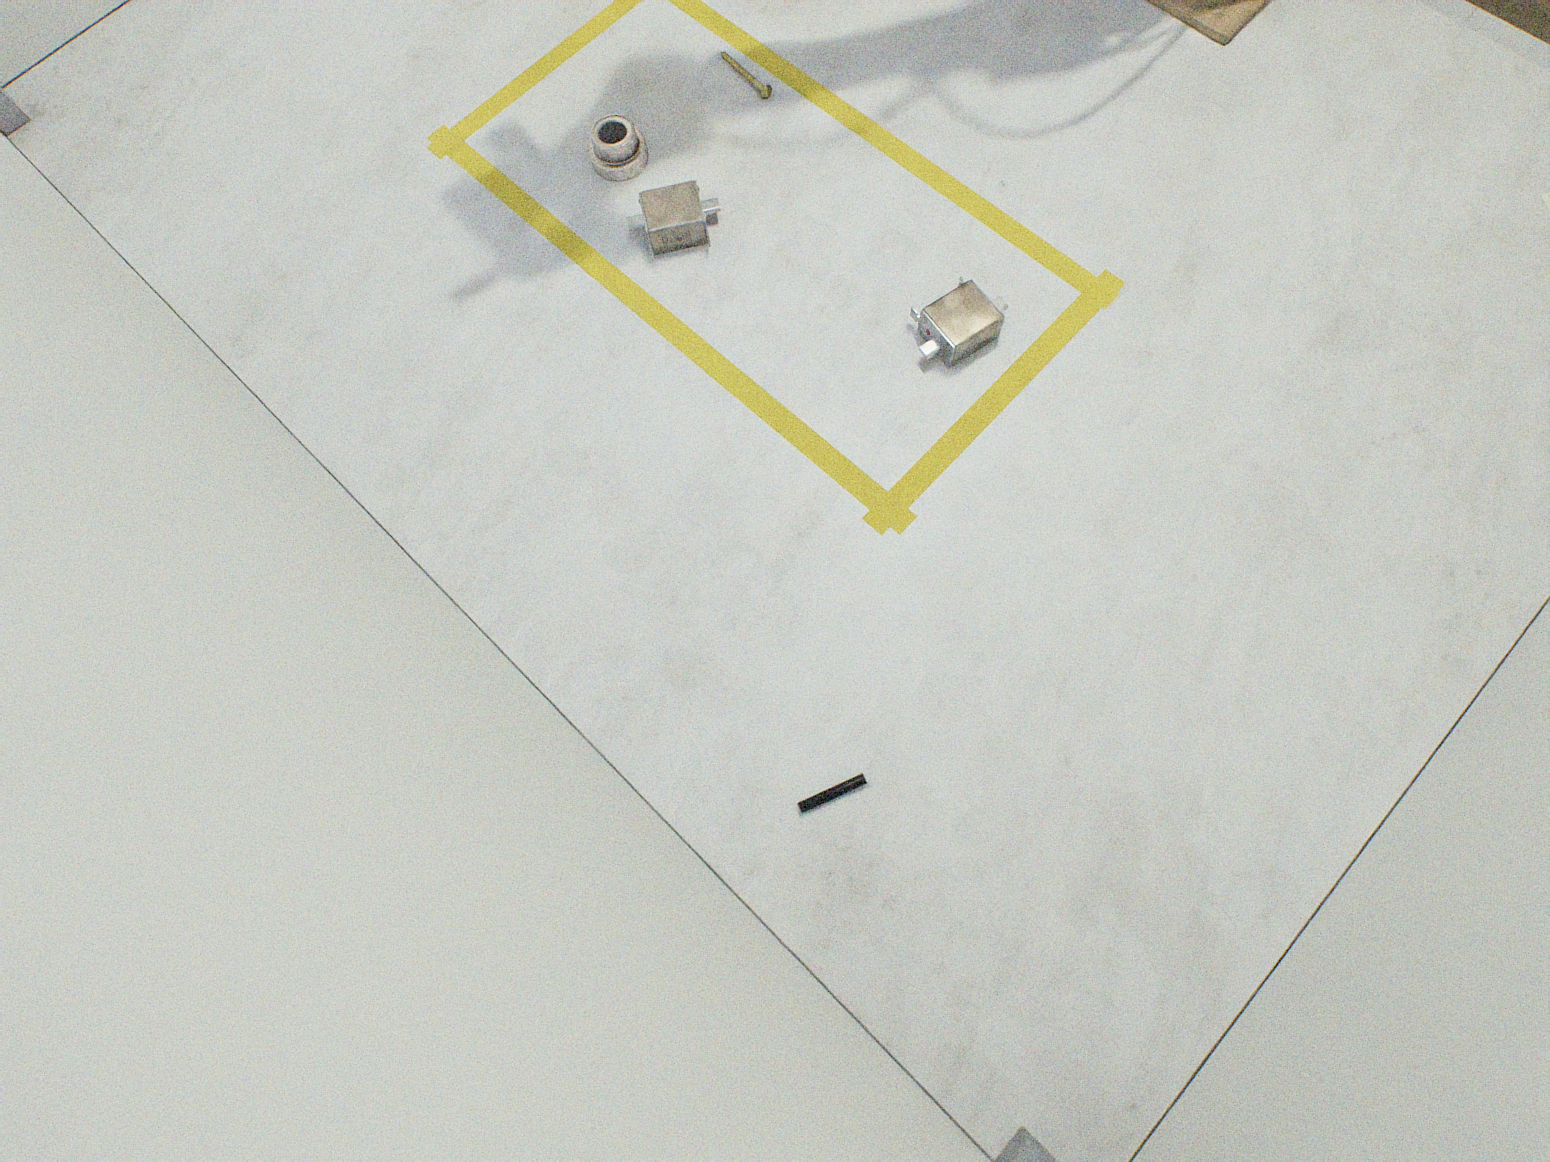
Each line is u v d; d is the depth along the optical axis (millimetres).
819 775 608
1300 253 717
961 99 784
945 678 624
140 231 786
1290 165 744
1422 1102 371
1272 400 678
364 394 721
